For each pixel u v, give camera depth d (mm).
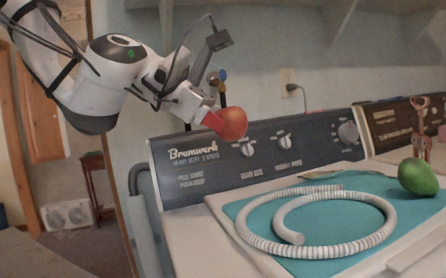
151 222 873
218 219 550
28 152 2617
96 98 417
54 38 477
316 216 462
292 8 980
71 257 2065
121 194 838
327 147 807
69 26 2662
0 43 2178
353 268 304
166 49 809
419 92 1248
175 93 479
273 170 744
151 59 485
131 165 843
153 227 876
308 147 790
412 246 315
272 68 969
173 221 588
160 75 447
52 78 453
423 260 304
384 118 902
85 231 2601
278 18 964
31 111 2410
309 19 1006
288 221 463
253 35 938
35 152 2452
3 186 2536
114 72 404
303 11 996
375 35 1123
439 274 270
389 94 1169
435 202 407
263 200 550
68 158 2764
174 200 661
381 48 1138
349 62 1079
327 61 1042
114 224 2748
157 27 837
